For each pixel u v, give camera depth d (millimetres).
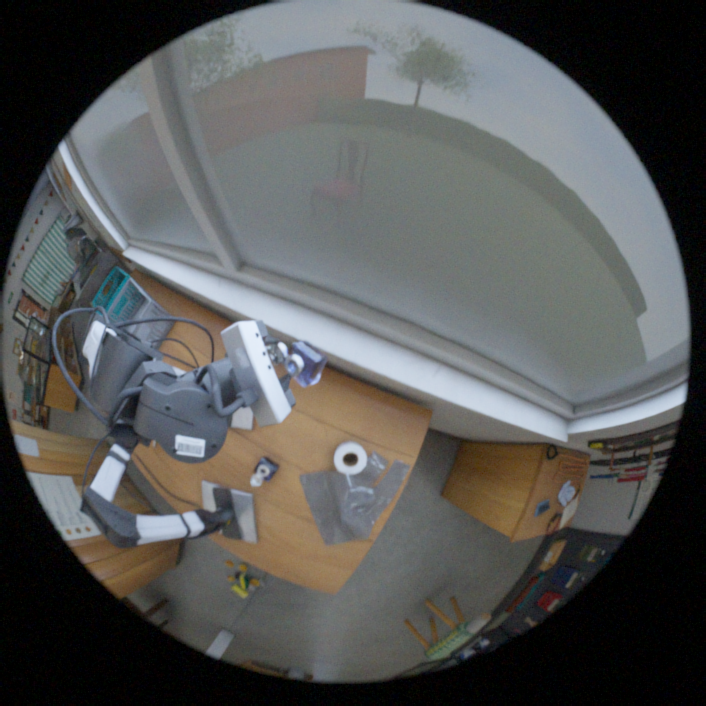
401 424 539
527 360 1477
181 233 2143
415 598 553
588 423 236
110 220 405
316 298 404
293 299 444
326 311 430
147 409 76
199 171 193
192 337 624
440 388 385
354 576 737
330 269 1780
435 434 1235
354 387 581
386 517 419
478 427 644
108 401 77
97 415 64
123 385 93
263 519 398
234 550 324
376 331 416
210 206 263
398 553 837
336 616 459
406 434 527
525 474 506
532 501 371
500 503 534
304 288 414
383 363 404
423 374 396
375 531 398
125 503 504
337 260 1830
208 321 653
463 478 936
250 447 493
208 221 281
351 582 703
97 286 829
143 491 803
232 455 477
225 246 357
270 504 424
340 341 420
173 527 176
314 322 436
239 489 433
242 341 142
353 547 372
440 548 824
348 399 566
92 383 75
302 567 325
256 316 438
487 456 848
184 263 519
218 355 602
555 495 349
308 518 414
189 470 432
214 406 104
